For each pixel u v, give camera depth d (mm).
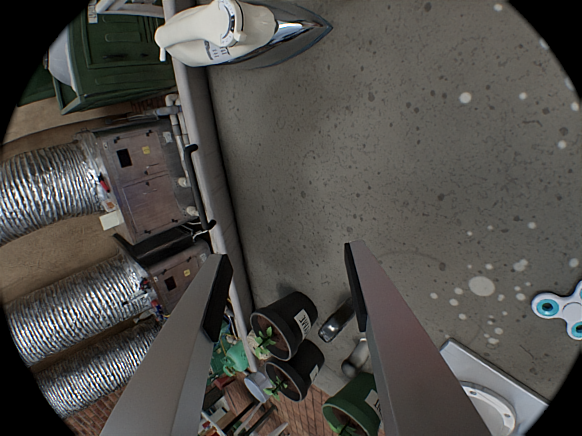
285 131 378
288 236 470
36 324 2024
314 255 444
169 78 1816
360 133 305
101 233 2988
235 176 504
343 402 413
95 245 2963
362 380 458
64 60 1572
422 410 53
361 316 77
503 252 251
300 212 424
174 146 2197
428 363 62
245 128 431
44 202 1865
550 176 200
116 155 1873
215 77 429
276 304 477
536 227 222
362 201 340
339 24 266
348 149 323
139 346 3000
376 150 300
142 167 2040
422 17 215
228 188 543
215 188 484
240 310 596
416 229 306
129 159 1982
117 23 1452
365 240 361
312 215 409
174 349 72
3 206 1627
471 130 230
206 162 452
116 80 1548
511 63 187
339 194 359
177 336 75
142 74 1664
